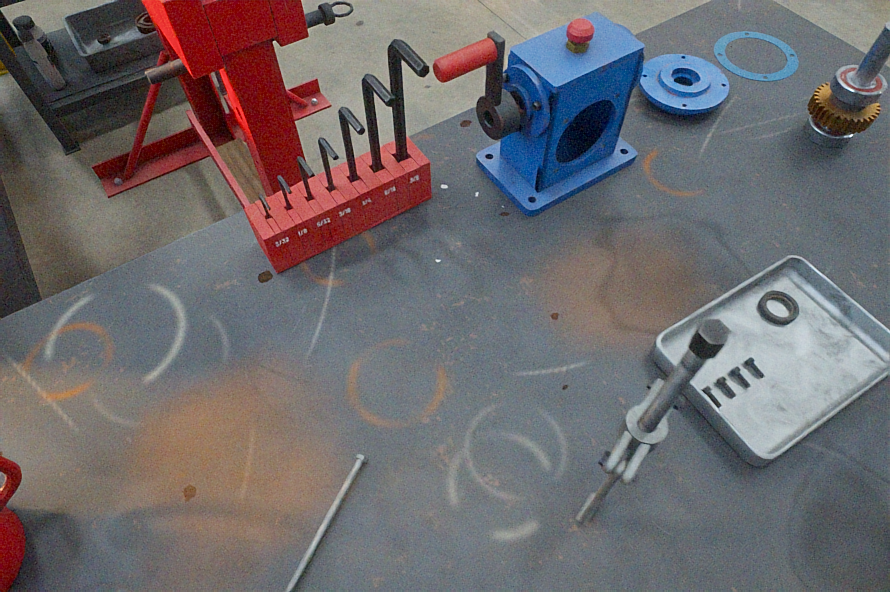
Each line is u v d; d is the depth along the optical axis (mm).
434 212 588
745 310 517
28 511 432
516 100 531
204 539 420
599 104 593
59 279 1625
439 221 581
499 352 501
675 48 733
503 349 502
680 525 423
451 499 434
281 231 512
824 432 460
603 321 517
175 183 1823
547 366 493
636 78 544
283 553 414
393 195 561
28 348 506
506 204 593
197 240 571
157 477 445
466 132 652
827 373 483
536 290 535
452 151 636
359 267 551
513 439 459
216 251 563
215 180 1828
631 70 529
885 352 490
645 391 480
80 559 413
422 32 2248
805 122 651
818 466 445
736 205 590
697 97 652
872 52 562
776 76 700
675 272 545
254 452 455
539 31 2246
